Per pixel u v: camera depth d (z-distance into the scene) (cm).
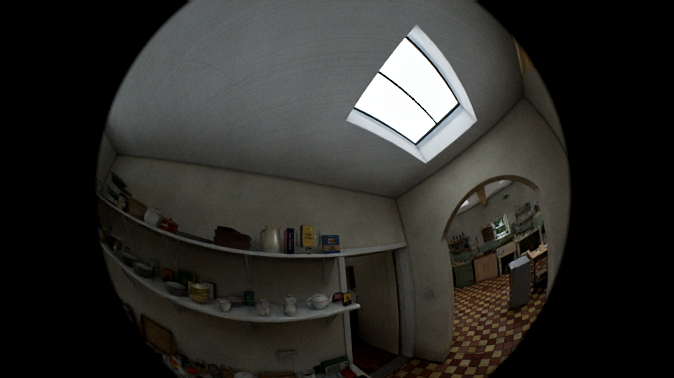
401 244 166.6
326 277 108.5
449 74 48.7
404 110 105.2
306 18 25.2
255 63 41.5
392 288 164.2
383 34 32.5
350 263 291.8
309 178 142.5
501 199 204.6
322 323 84.3
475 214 297.8
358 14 23.7
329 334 79.9
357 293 226.4
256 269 86.9
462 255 310.9
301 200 134.8
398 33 30.0
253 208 108.8
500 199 208.6
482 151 83.5
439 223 132.5
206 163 96.8
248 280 79.4
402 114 109.6
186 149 73.5
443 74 57.7
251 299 66.2
